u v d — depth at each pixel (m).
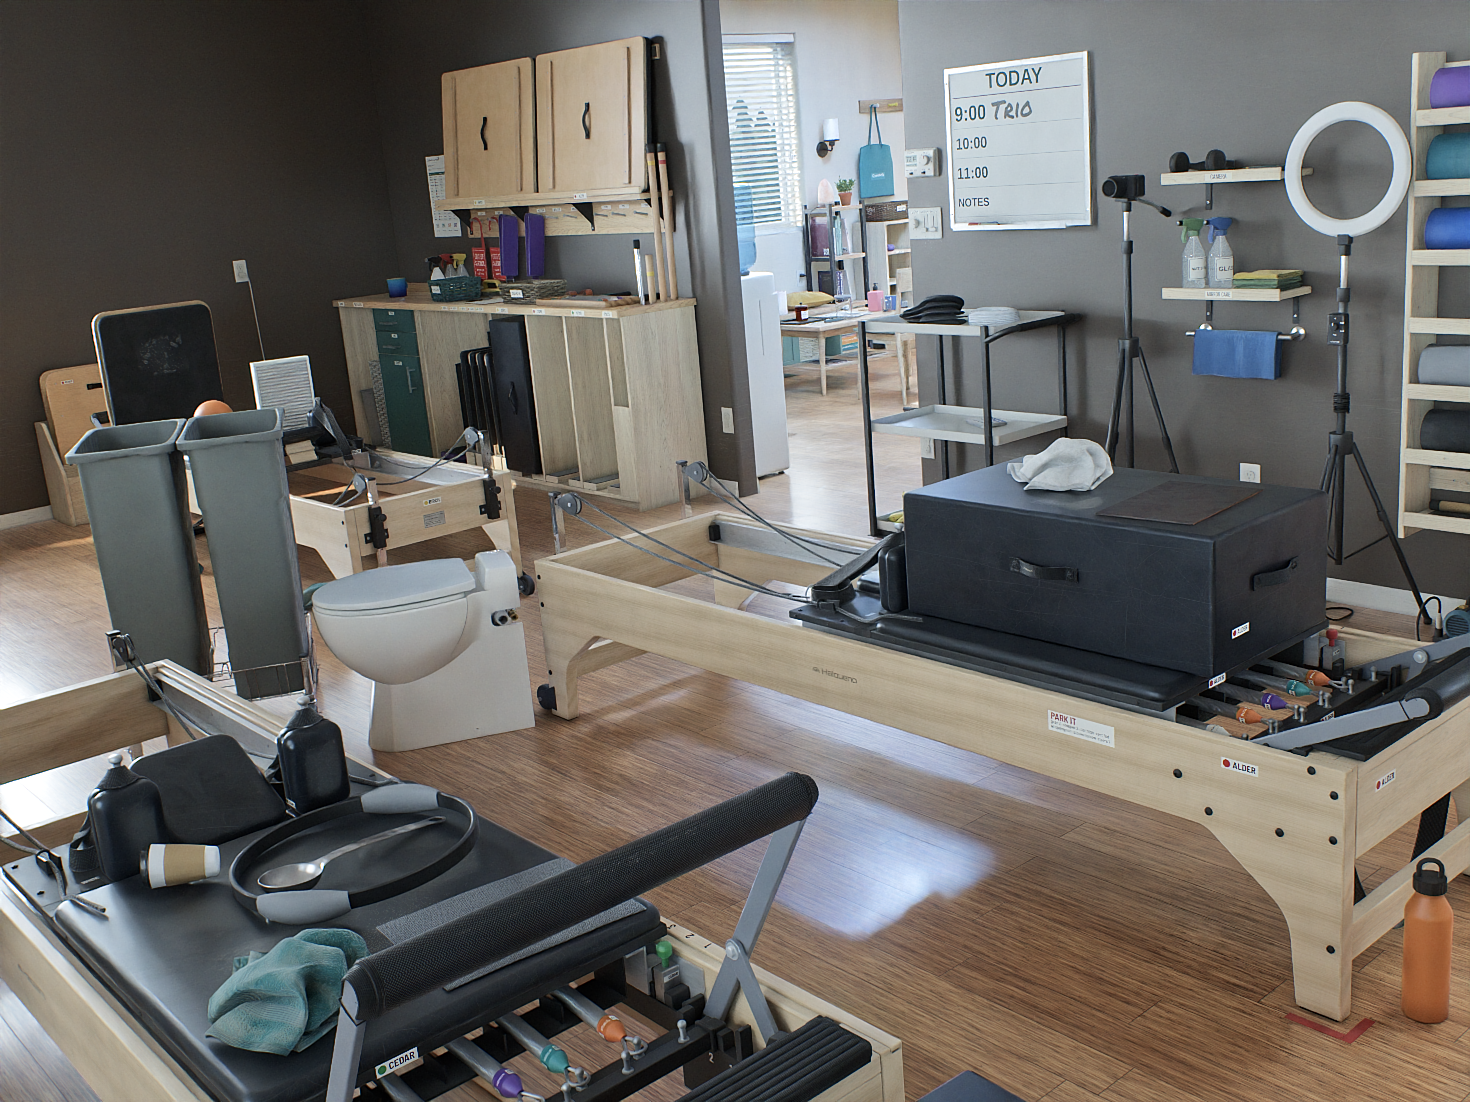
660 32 6.496
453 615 3.998
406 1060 1.811
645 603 3.793
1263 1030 2.526
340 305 8.373
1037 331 5.333
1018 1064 2.490
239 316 8.105
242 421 4.515
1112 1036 2.544
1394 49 4.179
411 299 8.031
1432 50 4.103
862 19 10.820
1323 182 4.420
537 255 7.449
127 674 3.445
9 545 7.081
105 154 7.536
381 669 3.990
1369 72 4.246
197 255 7.910
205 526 4.123
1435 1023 2.505
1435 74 3.971
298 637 4.265
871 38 10.905
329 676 4.777
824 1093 1.709
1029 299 5.327
